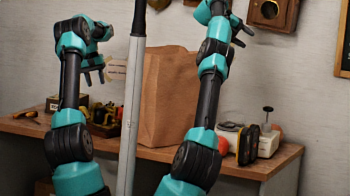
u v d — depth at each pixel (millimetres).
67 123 3317
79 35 3572
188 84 3997
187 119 4020
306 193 4213
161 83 3887
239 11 4242
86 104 4439
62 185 3262
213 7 3784
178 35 4343
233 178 4297
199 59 3544
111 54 4456
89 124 4038
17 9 4593
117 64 4449
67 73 3465
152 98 3890
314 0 4131
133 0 4399
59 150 3264
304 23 4153
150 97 3901
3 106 4661
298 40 4168
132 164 3220
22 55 4605
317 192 4196
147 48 4029
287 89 4202
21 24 4593
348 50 4093
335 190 4170
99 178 3304
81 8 4486
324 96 4152
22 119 4159
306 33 4154
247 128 3768
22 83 4617
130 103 3188
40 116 4239
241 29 4246
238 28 3918
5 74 4643
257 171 3731
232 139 3943
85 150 3277
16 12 4596
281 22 4074
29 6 4572
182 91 3980
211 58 3500
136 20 3160
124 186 3221
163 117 3917
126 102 3193
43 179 4406
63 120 3322
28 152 4364
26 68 4604
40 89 4589
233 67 4272
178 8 4332
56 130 3306
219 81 3466
